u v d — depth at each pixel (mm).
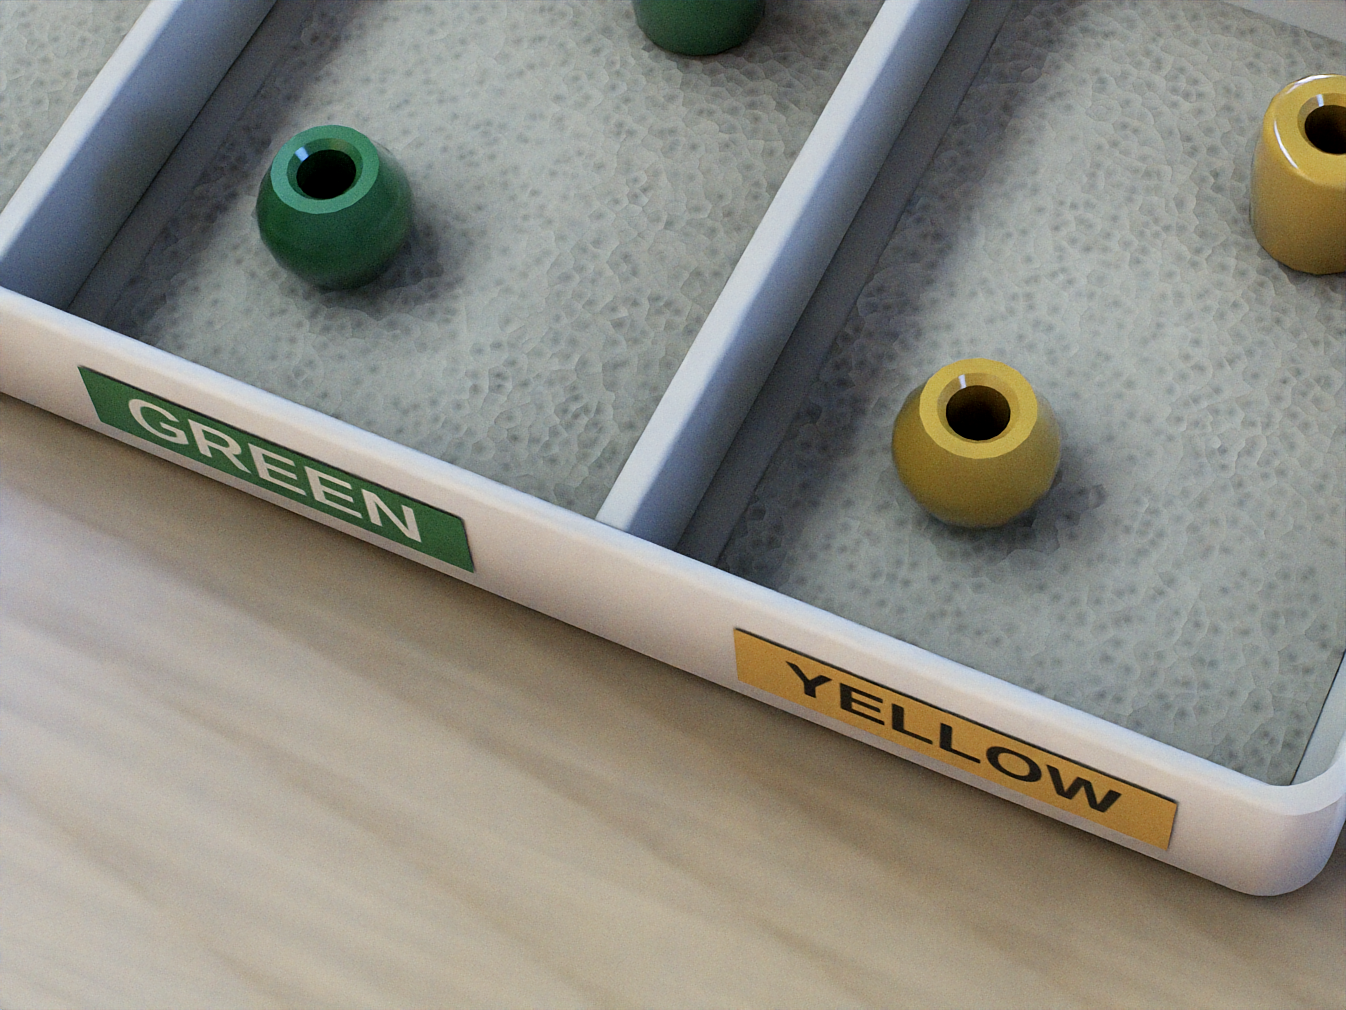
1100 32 368
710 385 324
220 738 331
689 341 349
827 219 344
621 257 355
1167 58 366
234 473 338
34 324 330
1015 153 360
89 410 343
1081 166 358
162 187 365
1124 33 368
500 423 345
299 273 348
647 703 330
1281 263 349
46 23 379
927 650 327
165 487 348
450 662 334
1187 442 338
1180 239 352
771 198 358
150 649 337
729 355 327
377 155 345
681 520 333
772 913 317
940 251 353
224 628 338
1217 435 338
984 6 372
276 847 324
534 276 355
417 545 331
